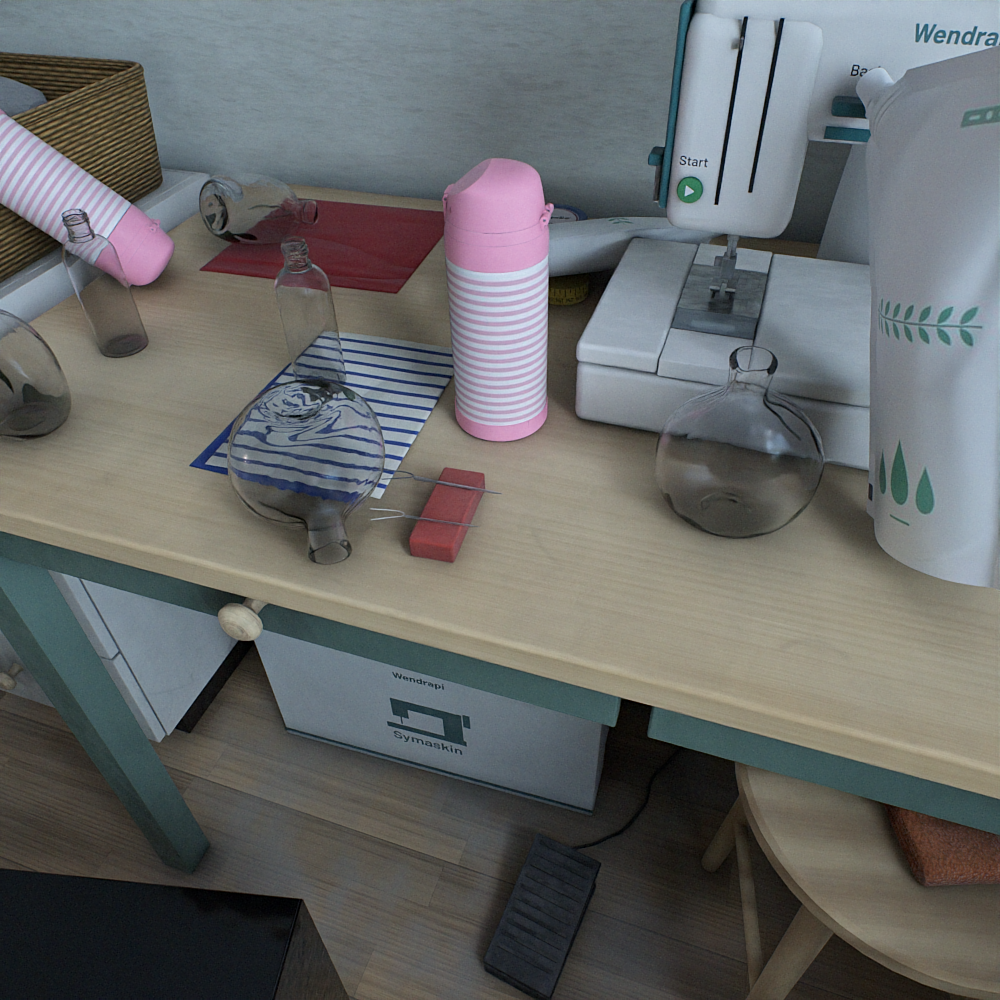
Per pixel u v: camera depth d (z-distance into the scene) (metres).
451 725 1.095
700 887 1.072
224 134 1.012
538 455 0.588
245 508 0.552
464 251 0.506
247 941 0.694
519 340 0.545
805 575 0.495
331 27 0.882
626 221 0.715
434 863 1.103
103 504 0.558
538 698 0.558
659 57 0.796
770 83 0.470
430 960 1.012
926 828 0.628
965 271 0.390
